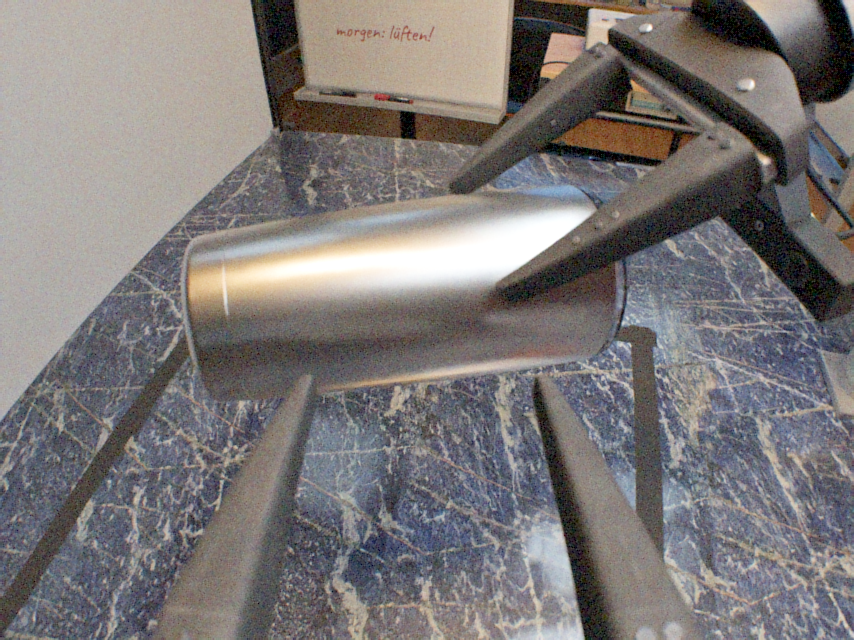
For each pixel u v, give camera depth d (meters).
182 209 0.933
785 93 0.134
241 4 0.956
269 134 1.196
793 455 0.541
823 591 0.416
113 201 0.749
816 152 1.294
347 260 0.178
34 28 0.523
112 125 0.710
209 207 0.963
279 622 0.427
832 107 1.107
